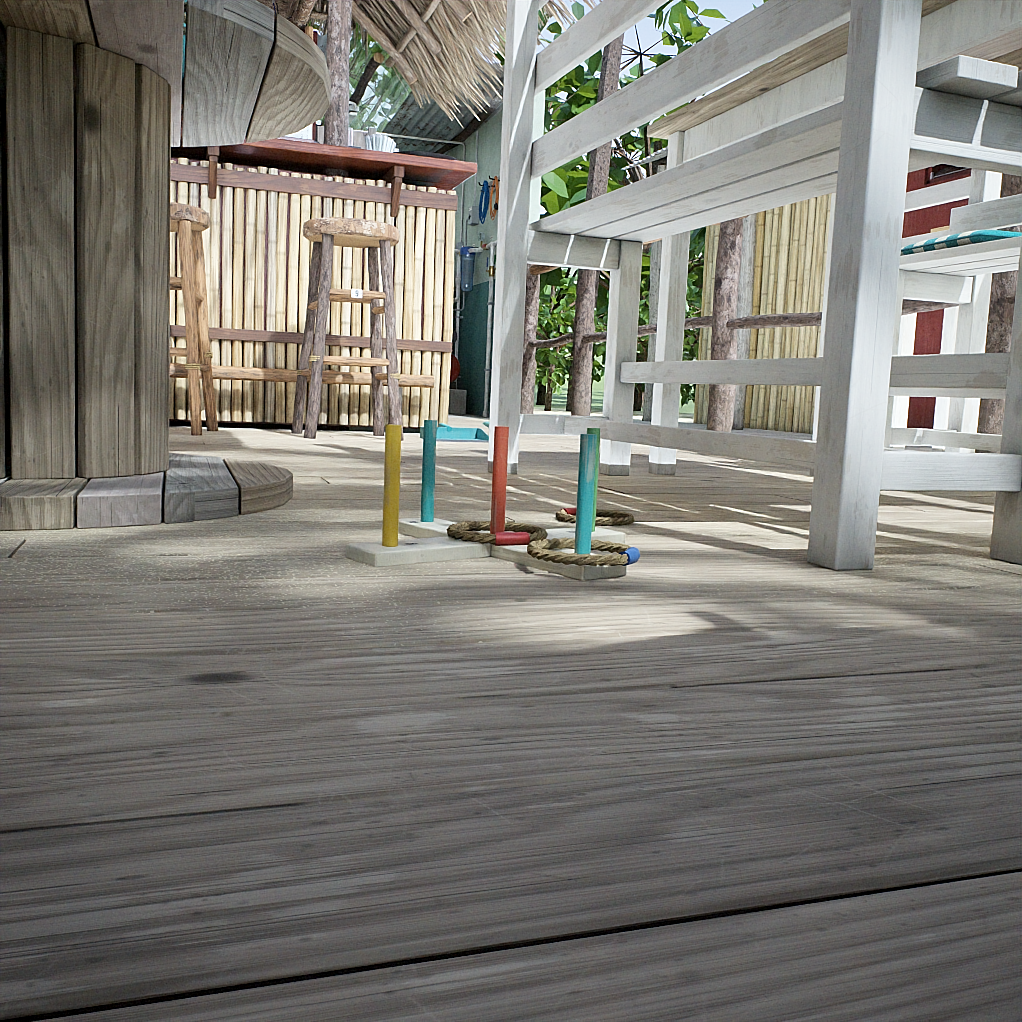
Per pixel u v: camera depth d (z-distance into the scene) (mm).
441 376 4368
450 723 603
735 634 868
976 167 1274
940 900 413
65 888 390
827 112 1371
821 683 726
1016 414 1343
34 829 444
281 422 4150
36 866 407
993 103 1234
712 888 414
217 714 605
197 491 1399
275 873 410
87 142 1428
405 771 525
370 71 6680
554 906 394
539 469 2626
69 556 1095
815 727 627
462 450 3280
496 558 1200
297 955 352
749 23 1505
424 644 795
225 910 380
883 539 1537
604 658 769
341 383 4111
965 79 1159
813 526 1264
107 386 1495
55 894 386
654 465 2648
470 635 822
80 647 734
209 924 369
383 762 536
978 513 1997
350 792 495
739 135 2288
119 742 548
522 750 563
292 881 404
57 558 1073
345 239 3672
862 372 1201
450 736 581
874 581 1162
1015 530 1344
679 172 1750
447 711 625
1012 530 1349
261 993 330
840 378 1215
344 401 4224
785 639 858
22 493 1272
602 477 2459
